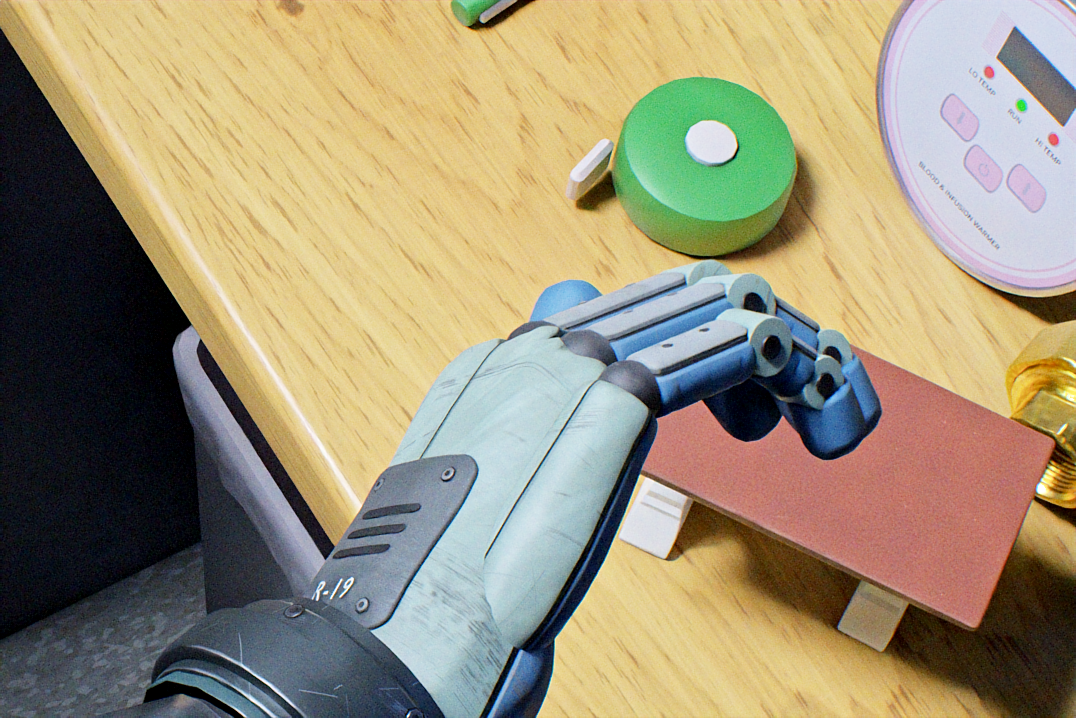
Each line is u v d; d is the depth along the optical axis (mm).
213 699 510
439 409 557
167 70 891
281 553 1452
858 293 855
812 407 549
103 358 1541
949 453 754
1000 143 826
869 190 873
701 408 760
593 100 888
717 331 537
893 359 844
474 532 523
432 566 521
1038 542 815
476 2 894
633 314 549
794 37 901
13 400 1528
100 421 1601
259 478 1429
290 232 863
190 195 869
